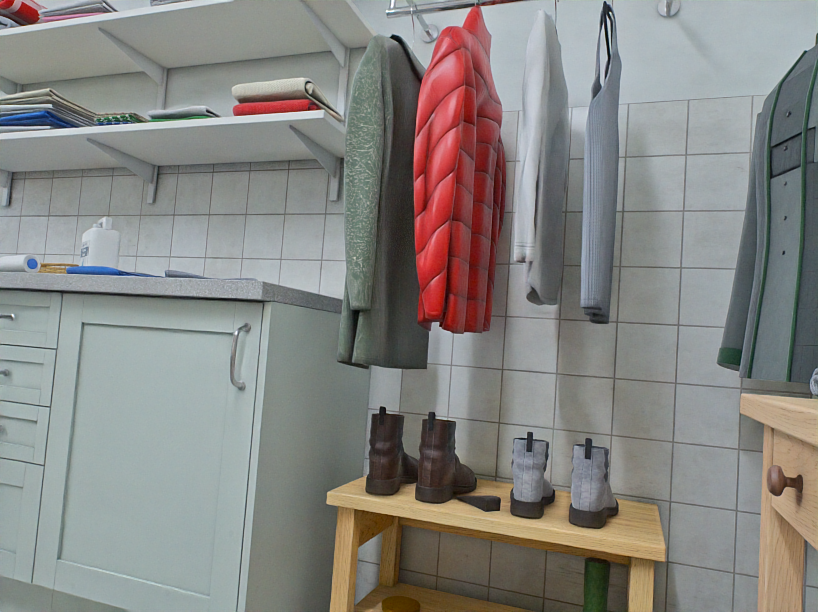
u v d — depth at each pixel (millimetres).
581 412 1658
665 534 1565
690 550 1543
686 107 1631
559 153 1548
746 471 1515
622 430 1619
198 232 2136
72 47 2120
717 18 1624
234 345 1310
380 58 1369
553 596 1643
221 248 2098
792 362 1071
